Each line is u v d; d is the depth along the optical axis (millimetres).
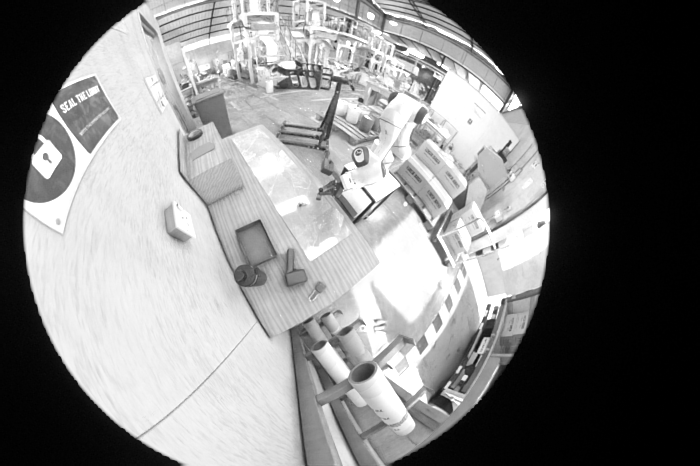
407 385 654
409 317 1093
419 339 943
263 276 528
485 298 848
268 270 635
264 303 576
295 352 639
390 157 772
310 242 685
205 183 637
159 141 372
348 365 946
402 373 773
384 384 179
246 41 2257
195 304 246
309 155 2014
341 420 235
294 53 3638
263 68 2851
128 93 148
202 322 228
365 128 2055
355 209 1281
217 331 253
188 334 169
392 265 1363
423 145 1344
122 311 80
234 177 718
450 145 2153
